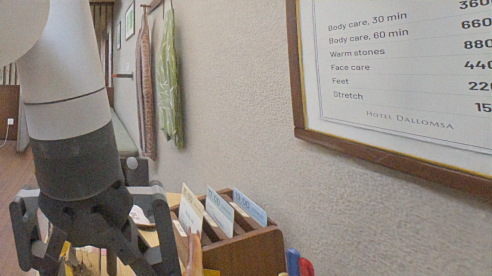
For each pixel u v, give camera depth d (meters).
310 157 0.434
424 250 0.298
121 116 2.735
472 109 0.255
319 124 0.406
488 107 0.245
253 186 0.574
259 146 0.552
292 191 0.471
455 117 0.266
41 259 0.197
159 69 1.022
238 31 0.627
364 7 0.347
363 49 0.346
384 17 0.325
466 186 0.256
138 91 1.374
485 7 0.248
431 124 0.283
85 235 0.182
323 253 0.416
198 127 0.839
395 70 0.313
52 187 0.162
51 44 0.159
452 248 0.276
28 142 3.313
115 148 0.178
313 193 0.430
